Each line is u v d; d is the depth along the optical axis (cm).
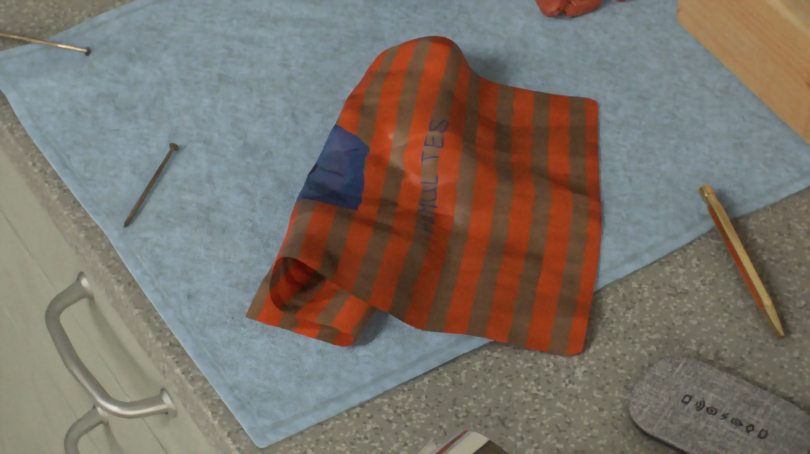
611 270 122.8
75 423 142.8
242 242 123.6
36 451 171.9
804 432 112.5
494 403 114.6
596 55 138.8
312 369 115.8
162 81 135.1
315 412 113.4
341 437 112.3
